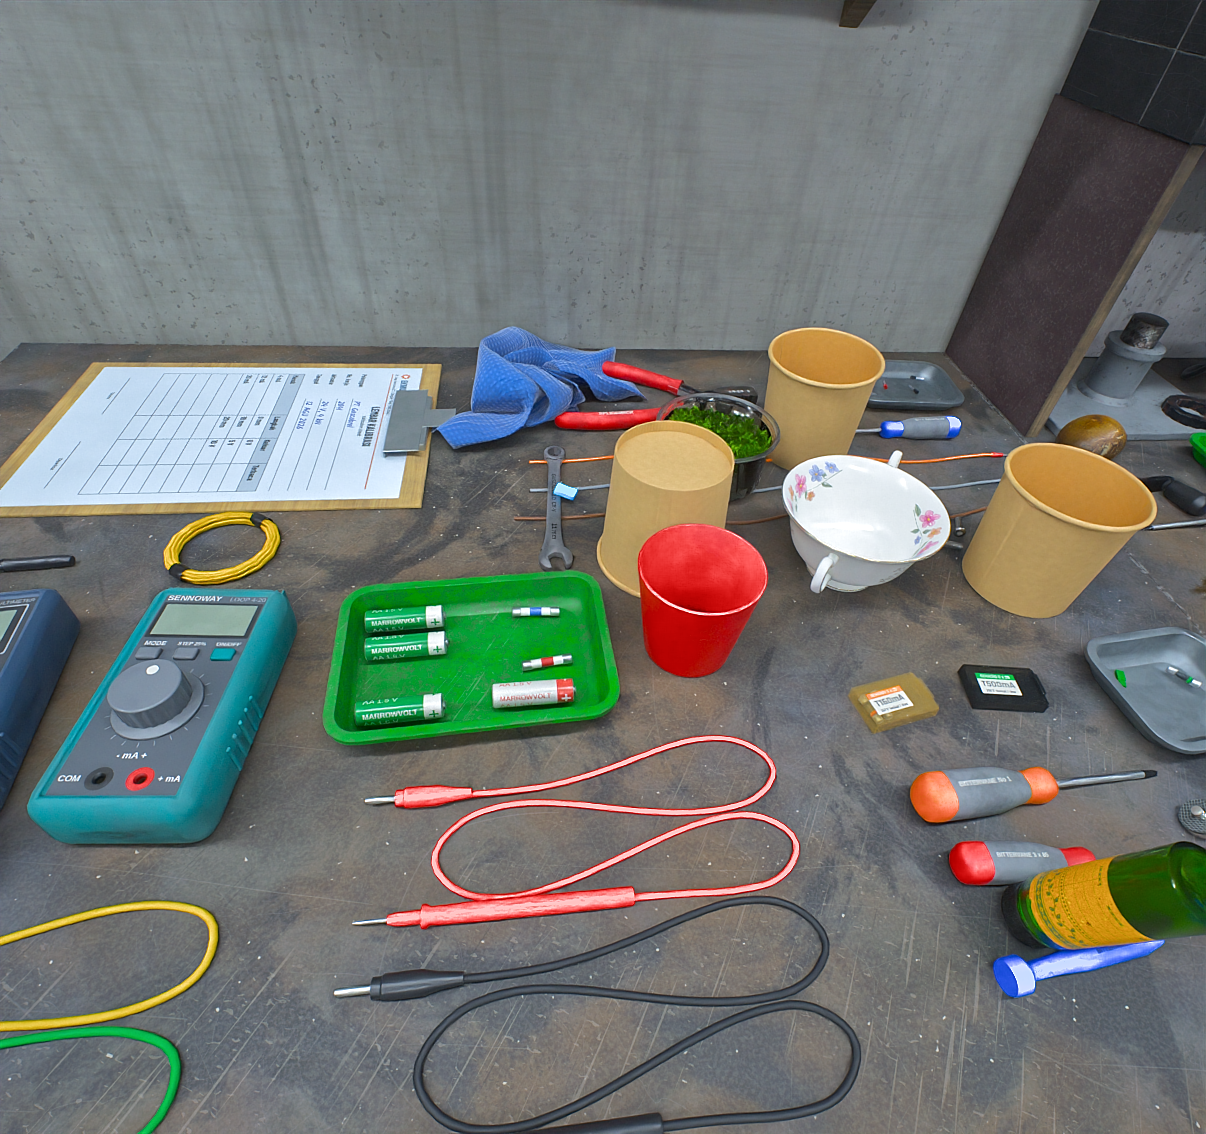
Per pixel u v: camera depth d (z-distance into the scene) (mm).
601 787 389
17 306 672
